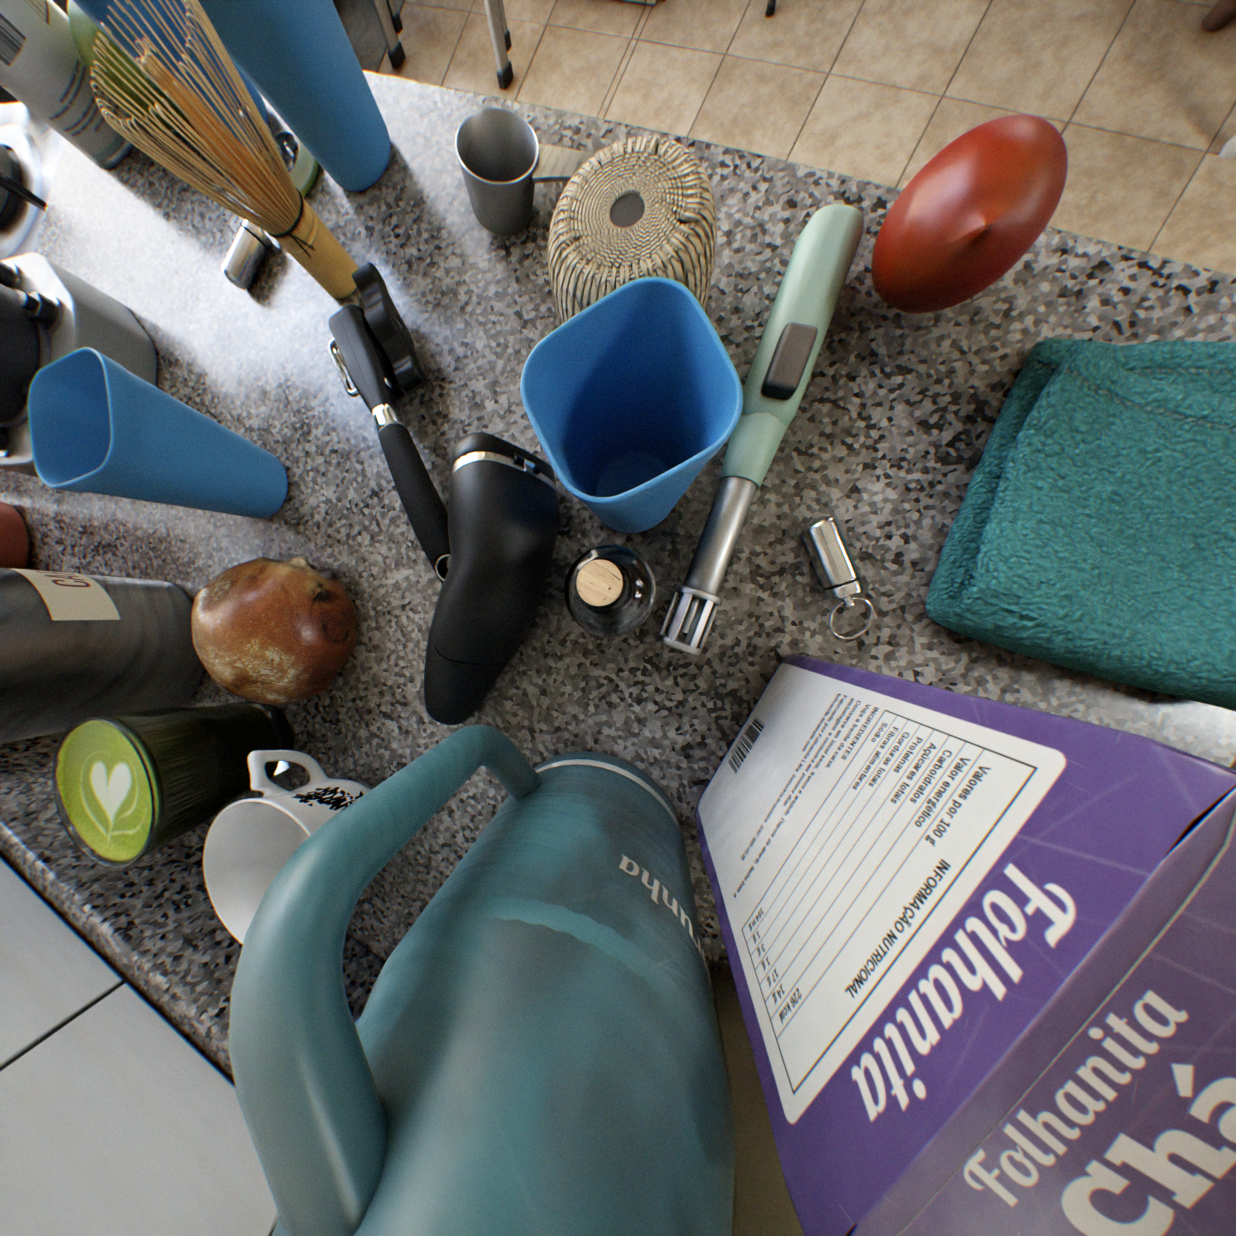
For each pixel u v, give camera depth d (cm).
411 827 10.0
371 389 20.7
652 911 11.1
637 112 102.5
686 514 20.7
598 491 21.3
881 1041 6.6
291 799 19.8
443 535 20.9
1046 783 6.3
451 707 20.6
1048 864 5.7
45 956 19.6
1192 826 7.2
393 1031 8.0
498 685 23.4
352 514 25.3
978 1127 5.2
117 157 28.7
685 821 21.3
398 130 23.6
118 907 21.9
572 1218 5.5
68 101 25.6
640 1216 5.9
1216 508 14.3
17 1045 16.7
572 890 10.6
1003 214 12.1
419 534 21.0
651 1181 6.3
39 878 22.0
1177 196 78.6
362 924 26.4
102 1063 17.3
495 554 16.9
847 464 18.9
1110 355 15.0
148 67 14.5
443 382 23.5
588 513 21.8
